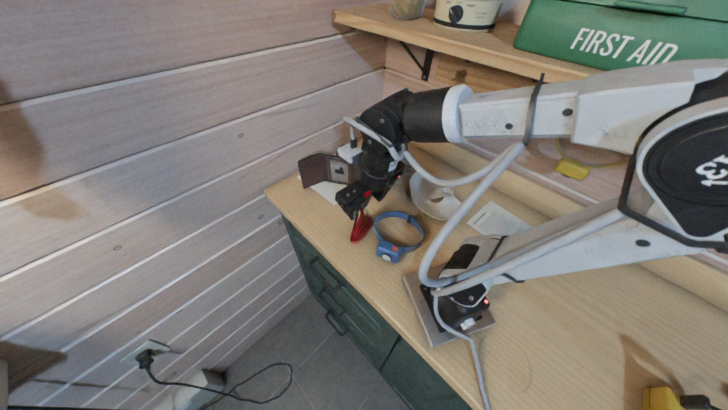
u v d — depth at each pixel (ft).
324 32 1.857
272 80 1.761
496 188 2.308
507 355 1.366
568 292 1.635
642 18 0.862
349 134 2.735
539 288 1.647
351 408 3.310
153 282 1.931
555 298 1.603
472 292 1.067
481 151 2.287
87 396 2.051
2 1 0.880
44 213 1.258
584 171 1.566
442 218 1.982
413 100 0.840
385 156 1.067
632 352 1.399
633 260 0.627
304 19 1.695
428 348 1.376
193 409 3.058
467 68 1.926
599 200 1.814
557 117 0.578
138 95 1.280
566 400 1.237
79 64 1.083
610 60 0.968
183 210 1.795
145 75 1.271
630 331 1.478
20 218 1.205
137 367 2.285
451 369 1.311
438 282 0.731
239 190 2.060
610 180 1.704
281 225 2.717
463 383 1.270
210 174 1.798
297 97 2.004
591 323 1.502
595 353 1.389
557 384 1.282
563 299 1.600
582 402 1.234
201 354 2.915
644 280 1.717
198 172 1.726
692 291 1.651
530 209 2.155
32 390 1.693
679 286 1.689
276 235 2.747
